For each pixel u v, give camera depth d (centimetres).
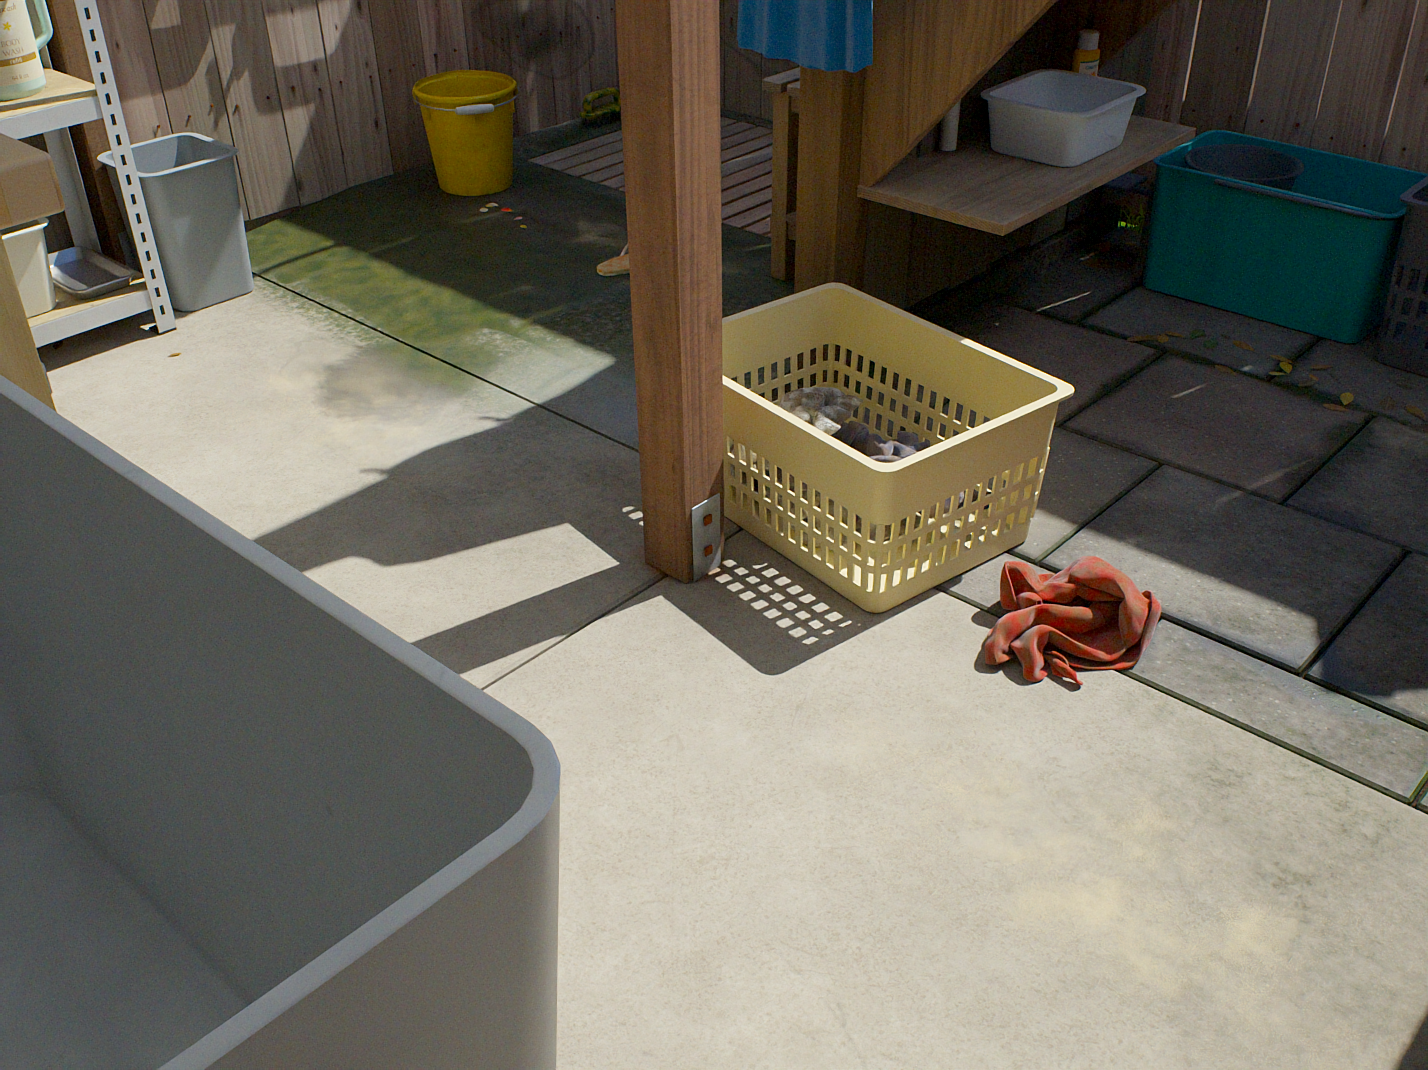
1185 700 177.3
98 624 63.4
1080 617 183.6
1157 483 221.7
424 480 225.5
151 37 284.6
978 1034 134.9
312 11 309.4
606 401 246.7
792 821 159.1
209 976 71.7
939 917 147.1
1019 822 158.7
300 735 52.1
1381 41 263.7
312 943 60.1
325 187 329.0
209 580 52.3
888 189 229.0
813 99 222.7
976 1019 136.3
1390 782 163.7
